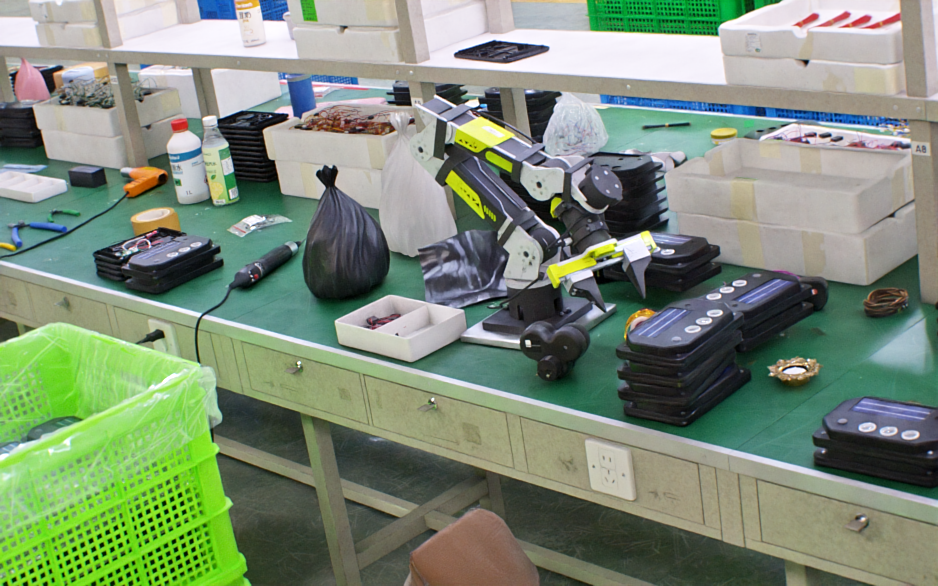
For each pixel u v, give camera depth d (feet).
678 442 7.599
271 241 11.700
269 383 10.061
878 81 8.377
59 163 15.236
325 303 10.244
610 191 8.596
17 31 15.912
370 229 10.300
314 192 12.537
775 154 10.135
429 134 9.108
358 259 10.126
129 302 10.989
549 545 11.886
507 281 9.129
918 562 6.793
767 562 11.137
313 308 10.191
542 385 8.485
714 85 9.192
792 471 7.134
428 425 9.007
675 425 7.756
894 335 8.344
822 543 7.165
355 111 12.795
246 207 12.672
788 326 8.402
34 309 12.156
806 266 9.311
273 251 11.059
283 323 10.017
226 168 12.724
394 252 11.000
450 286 9.978
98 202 13.585
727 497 7.501
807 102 8.760
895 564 6.892
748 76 9.012
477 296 9.803
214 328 10.287
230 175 12.763
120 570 9.194
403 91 13.792
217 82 15.755
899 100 8.322
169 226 12.233
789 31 8.696
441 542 8.018
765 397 7.900
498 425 8.557
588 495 8.225
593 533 11.949
